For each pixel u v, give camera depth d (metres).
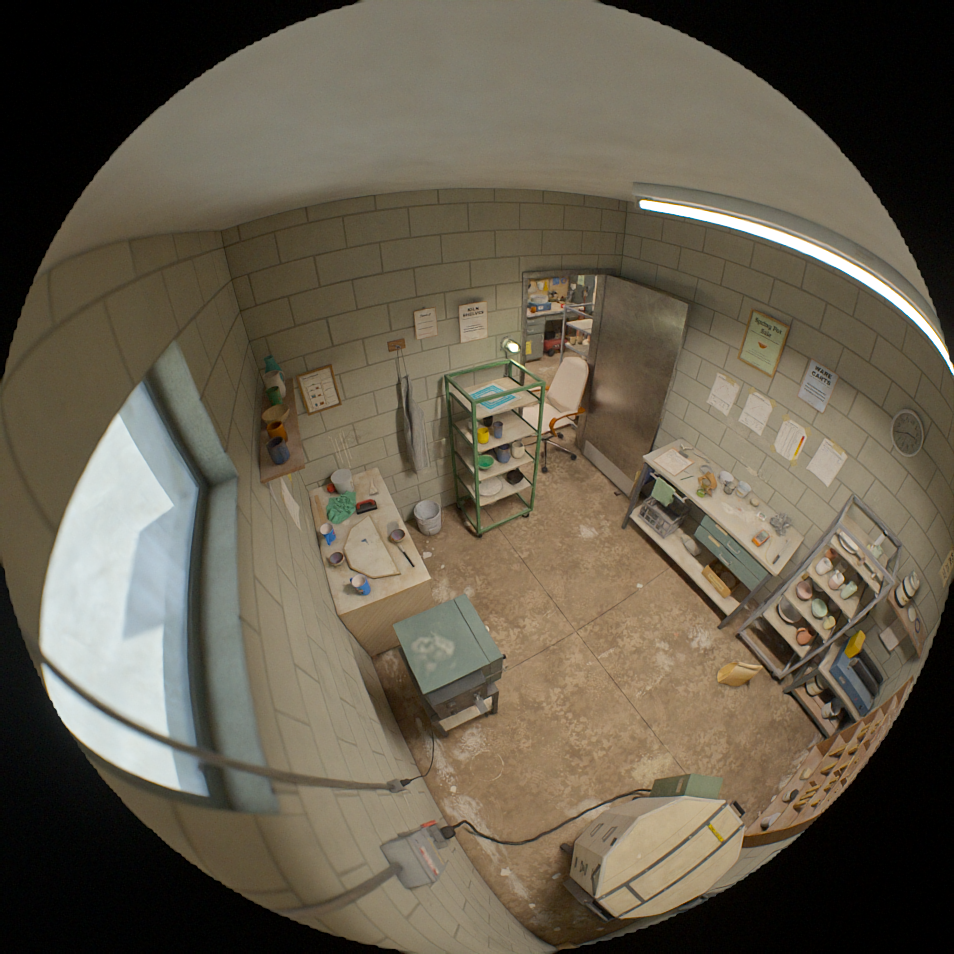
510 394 2.585
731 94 0.098
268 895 0.139
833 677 1.401
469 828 1.476
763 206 0.574
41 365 0.183
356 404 2.438
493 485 3.080
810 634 1.693
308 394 2.192
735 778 1.440
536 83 0.182
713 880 0.504
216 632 0.633
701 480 2.418
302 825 0.393
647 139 0.320
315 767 0.612
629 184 0.987
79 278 0.246
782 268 1.515
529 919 0.890
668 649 2.303
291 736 0.601
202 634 0.624
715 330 2.196
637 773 1.655
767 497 2.211
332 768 0.695
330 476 2.680
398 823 0.846
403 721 2.024
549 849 1.334
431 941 0.259
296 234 1.585
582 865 0.953
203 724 0.454
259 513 1.142
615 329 2.908
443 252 2.062
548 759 1.808
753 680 1.972
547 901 1.013
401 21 0.069
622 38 0.075
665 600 2.622
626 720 1.949
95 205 0.115
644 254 2.466
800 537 1.947
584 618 2.575
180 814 0.162
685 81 0.111
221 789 0.369
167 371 0.740
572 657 2.345
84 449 0.290
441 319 2.358
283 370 2.031
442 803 1.605
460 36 0.097
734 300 1.951
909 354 0.867
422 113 0.269
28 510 0.150
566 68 0.142
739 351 2.055
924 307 0.228
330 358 2.149
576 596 2.726
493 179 1.238
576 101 0.220
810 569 1.603
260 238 1.496
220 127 0.147
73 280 0.228
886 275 0.332
